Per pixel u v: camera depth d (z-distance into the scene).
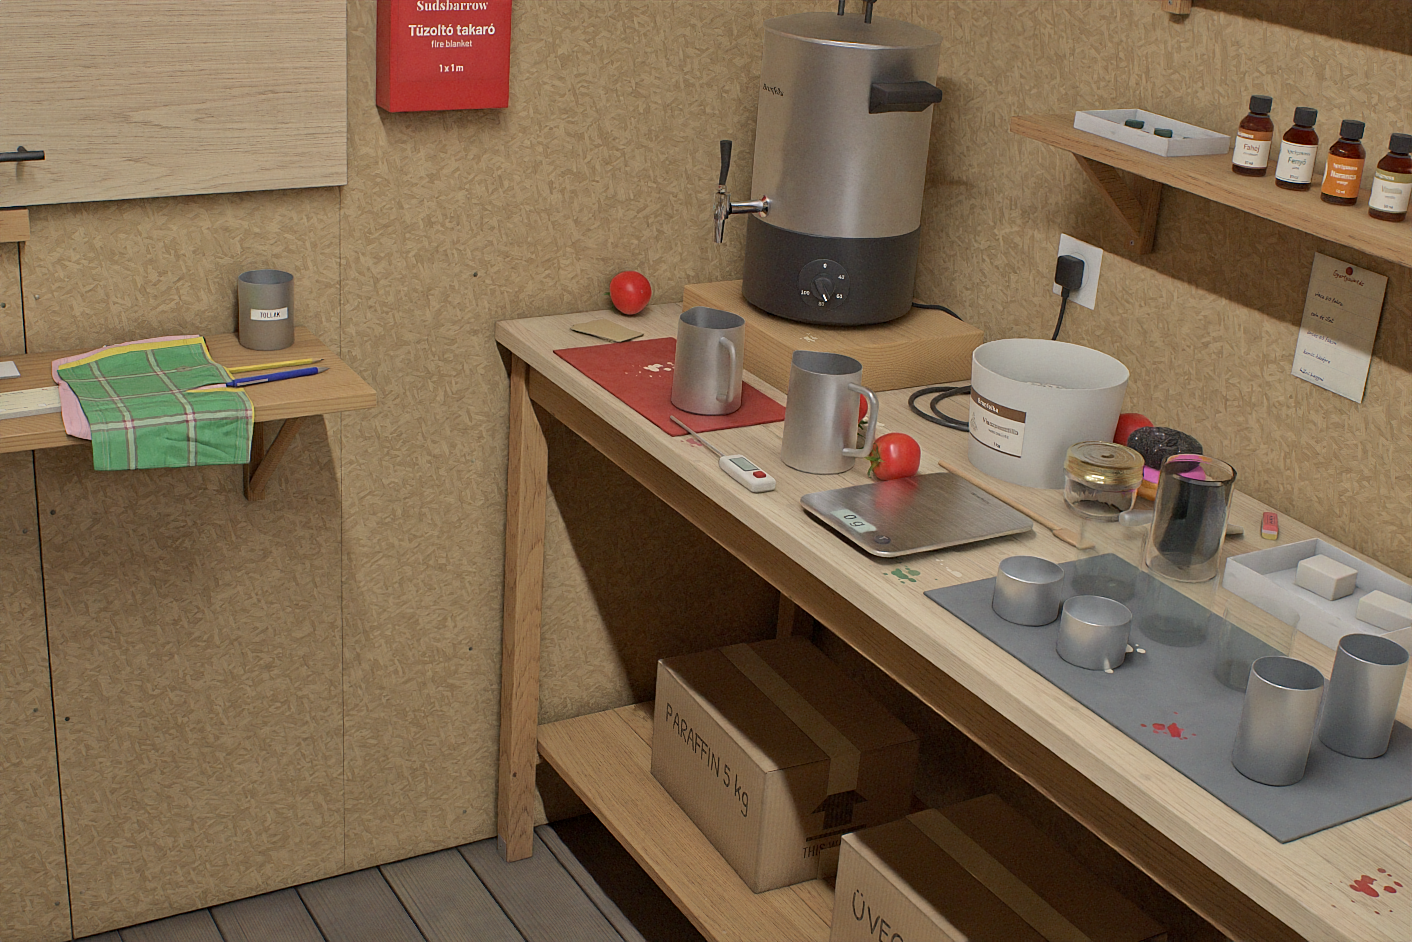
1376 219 1.832
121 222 2.286
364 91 2.387
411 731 2.799
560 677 2.908
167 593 2.506
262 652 2.616
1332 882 1.421
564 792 2.999
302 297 2.449
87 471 2.383
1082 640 1.714
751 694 2.623
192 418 2.123
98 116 2.194
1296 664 1.562
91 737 2.526
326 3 2.288
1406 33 1.899
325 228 2.429
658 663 2.702
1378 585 1.917
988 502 2.055
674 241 2.717
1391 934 1.361
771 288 2.440
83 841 2.578
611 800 2.699
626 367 2.444
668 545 2.921
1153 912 2.435
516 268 2.599
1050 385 2.276
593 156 2.596
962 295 2.621
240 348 2.358
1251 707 1.539
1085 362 2.257
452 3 2.345
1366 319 1.993
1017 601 1.794
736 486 2.095
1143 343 2.310
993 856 2.278
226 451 2.153
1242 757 1.555
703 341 2.257
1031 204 2.463
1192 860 1.533
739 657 2.724
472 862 2.901
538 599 2.746
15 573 2.383
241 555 2.542
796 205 2.381
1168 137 2.134
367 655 2.708
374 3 2.350
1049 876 2.244
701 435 2.239
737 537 2.136
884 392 2.437
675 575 2.951
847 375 2.106
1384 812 1.524
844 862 2.301
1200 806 1.515
